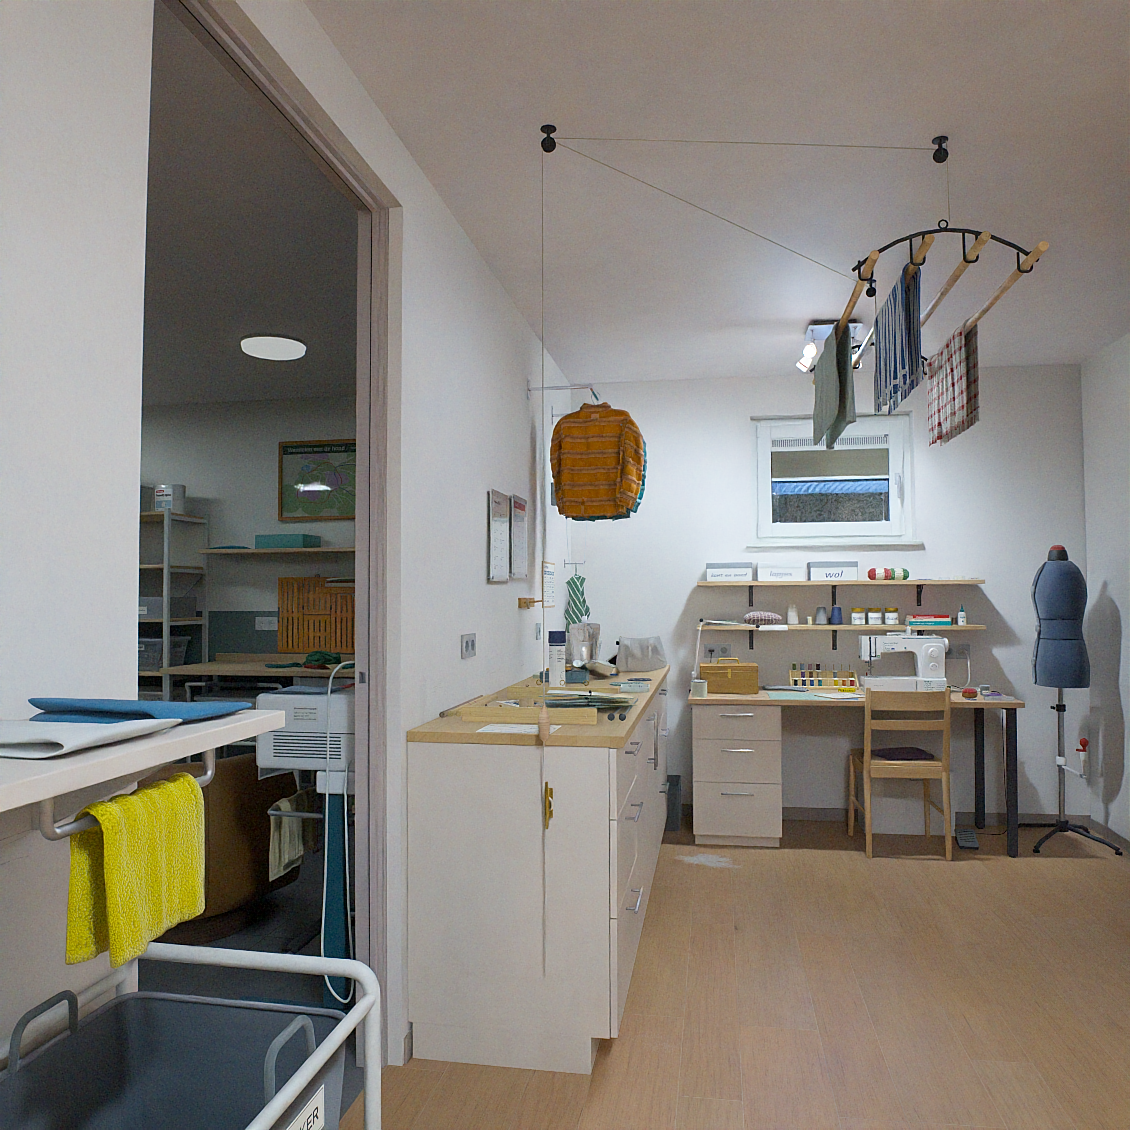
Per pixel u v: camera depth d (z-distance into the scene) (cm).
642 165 253.6
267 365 472.5
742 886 377.0
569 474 409.4
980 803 464.2
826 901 357.1
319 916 342.7
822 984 280.1
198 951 116.7
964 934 319.5
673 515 507.0
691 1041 244.7
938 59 201.2
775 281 348.8
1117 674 430.3
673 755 502.5
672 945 313.4
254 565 551.8
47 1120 101.3
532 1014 230.9
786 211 284.3
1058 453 471.7
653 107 222.8
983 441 478.7
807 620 492.0
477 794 235.4
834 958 300.3
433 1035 235.4
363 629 235.1
